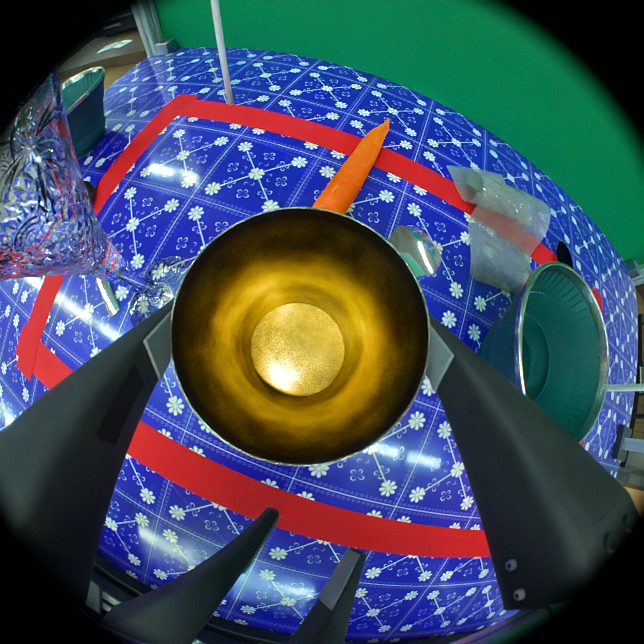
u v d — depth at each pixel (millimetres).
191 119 222
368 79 264
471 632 148
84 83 147
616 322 253
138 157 207
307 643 53
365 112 246
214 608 52
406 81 259
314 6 173
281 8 181
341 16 183
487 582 170
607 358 134
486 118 256
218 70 243
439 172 241
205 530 161
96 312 179
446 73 219
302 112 236
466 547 178
